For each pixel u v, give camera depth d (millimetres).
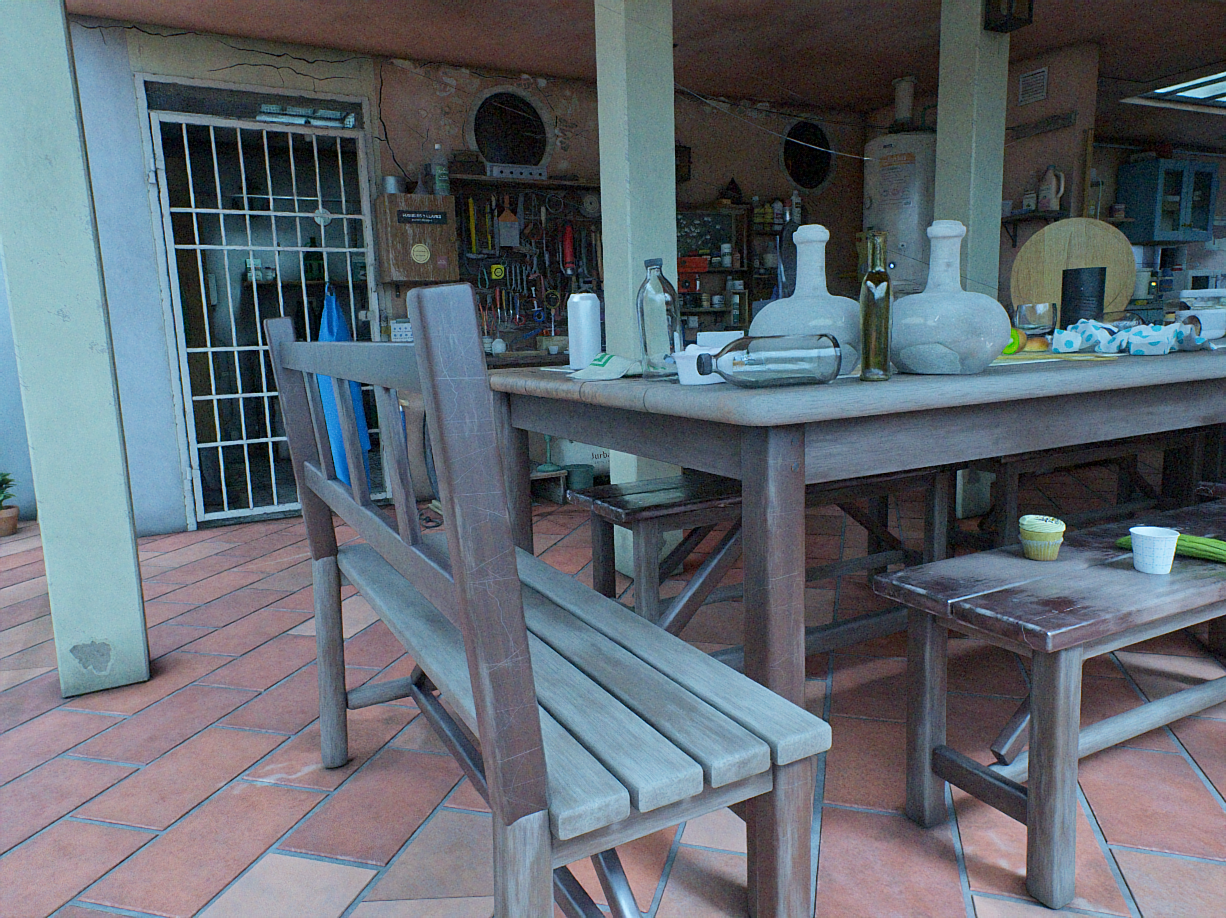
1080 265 2714
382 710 1989
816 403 1065
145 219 3735
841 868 1367
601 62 2774
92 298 2059
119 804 1638
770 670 1152
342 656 1709
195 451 3893
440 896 1333
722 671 1047
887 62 4524
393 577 1501
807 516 3803
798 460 1127
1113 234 2652
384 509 4275
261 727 1929
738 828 1480
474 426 693
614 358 1579
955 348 1260
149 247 3754
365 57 4086
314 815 1569
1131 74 4999
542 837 765
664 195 2773
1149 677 2043
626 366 1535
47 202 1998
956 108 3472
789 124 5311
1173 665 2109
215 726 1952
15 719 2032
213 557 3451
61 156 2001
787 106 5293
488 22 3725
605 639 1167
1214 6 3952
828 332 1258
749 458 1141
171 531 3922
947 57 3489
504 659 730
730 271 5172
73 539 2098
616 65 2691
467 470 694
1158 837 1433
